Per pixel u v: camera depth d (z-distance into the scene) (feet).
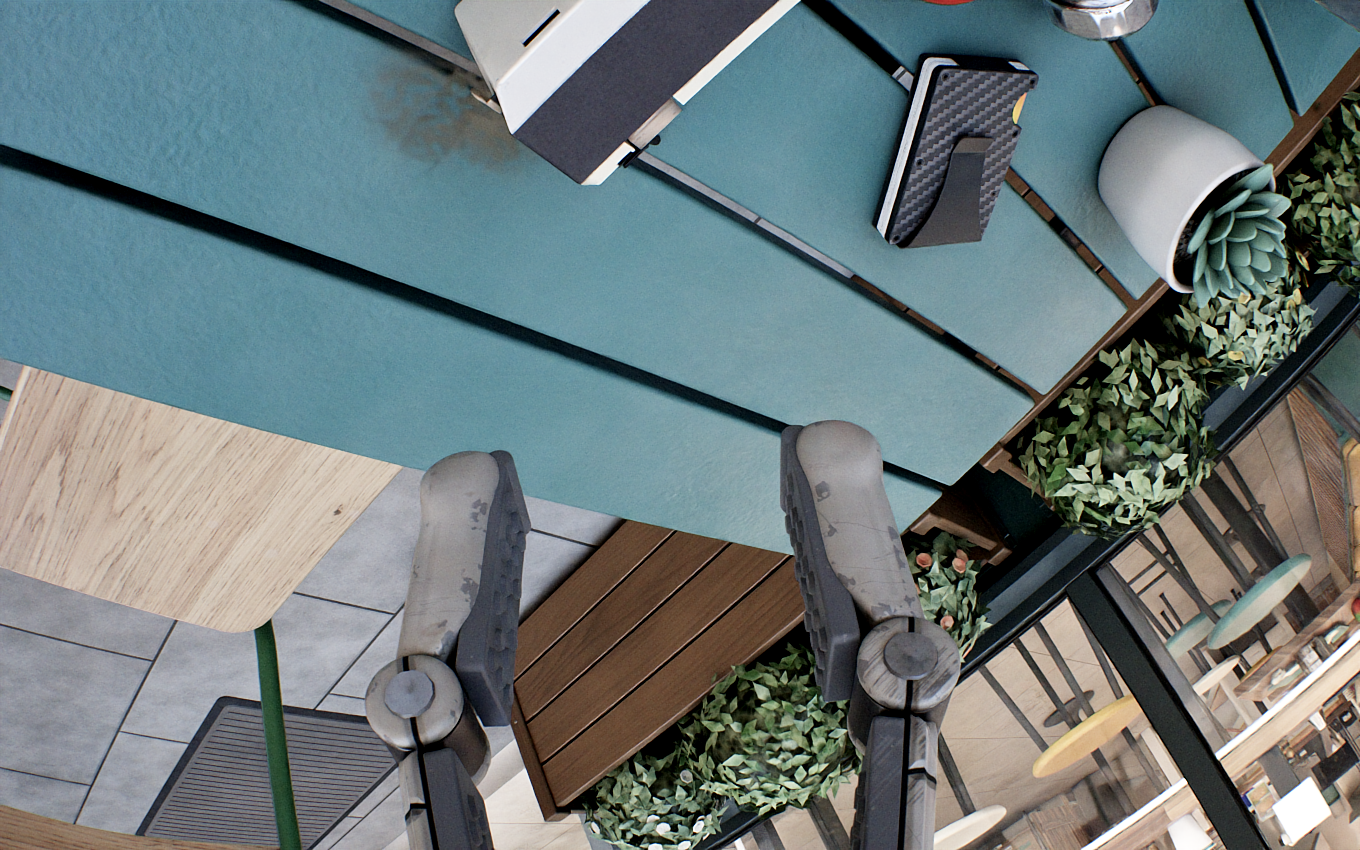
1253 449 9.687
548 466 1.426
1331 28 1.354
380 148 0.941
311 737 6.166
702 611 5.010
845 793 12.555
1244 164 1.197
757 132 1.124
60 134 0.745
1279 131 1.527
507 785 8.012
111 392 1.941
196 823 6.531
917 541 4.597
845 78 1.109
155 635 4.787
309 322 1.063
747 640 4.766
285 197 0.931
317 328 1.074
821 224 1.280
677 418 1.462
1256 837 3.794
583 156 0.828
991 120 1.181
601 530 5.719
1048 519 5.079
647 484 1.554
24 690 4.617
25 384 1.797
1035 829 21.337
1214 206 1.257
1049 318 1.665
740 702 4.788
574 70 0.758
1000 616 5.153
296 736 6.085
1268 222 1.218
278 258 0.985
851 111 1.152
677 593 5.159
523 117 0.774
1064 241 1.521
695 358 1.380
